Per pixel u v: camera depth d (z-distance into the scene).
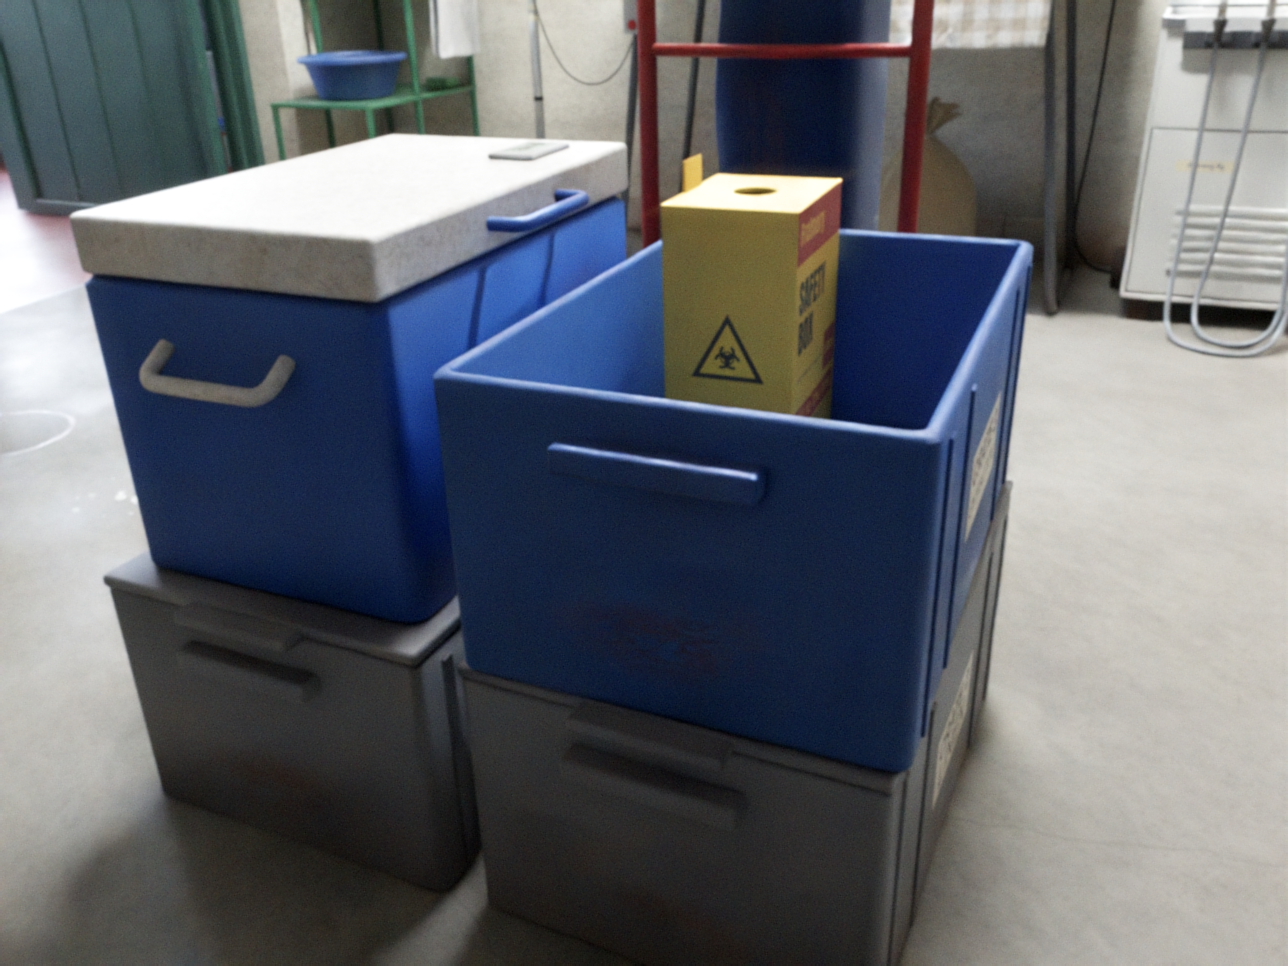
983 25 2.175
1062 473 1.717
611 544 0.740
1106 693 1.210
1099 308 2.488
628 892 0.872
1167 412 1.927
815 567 0.684
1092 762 1.109
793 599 0.700
